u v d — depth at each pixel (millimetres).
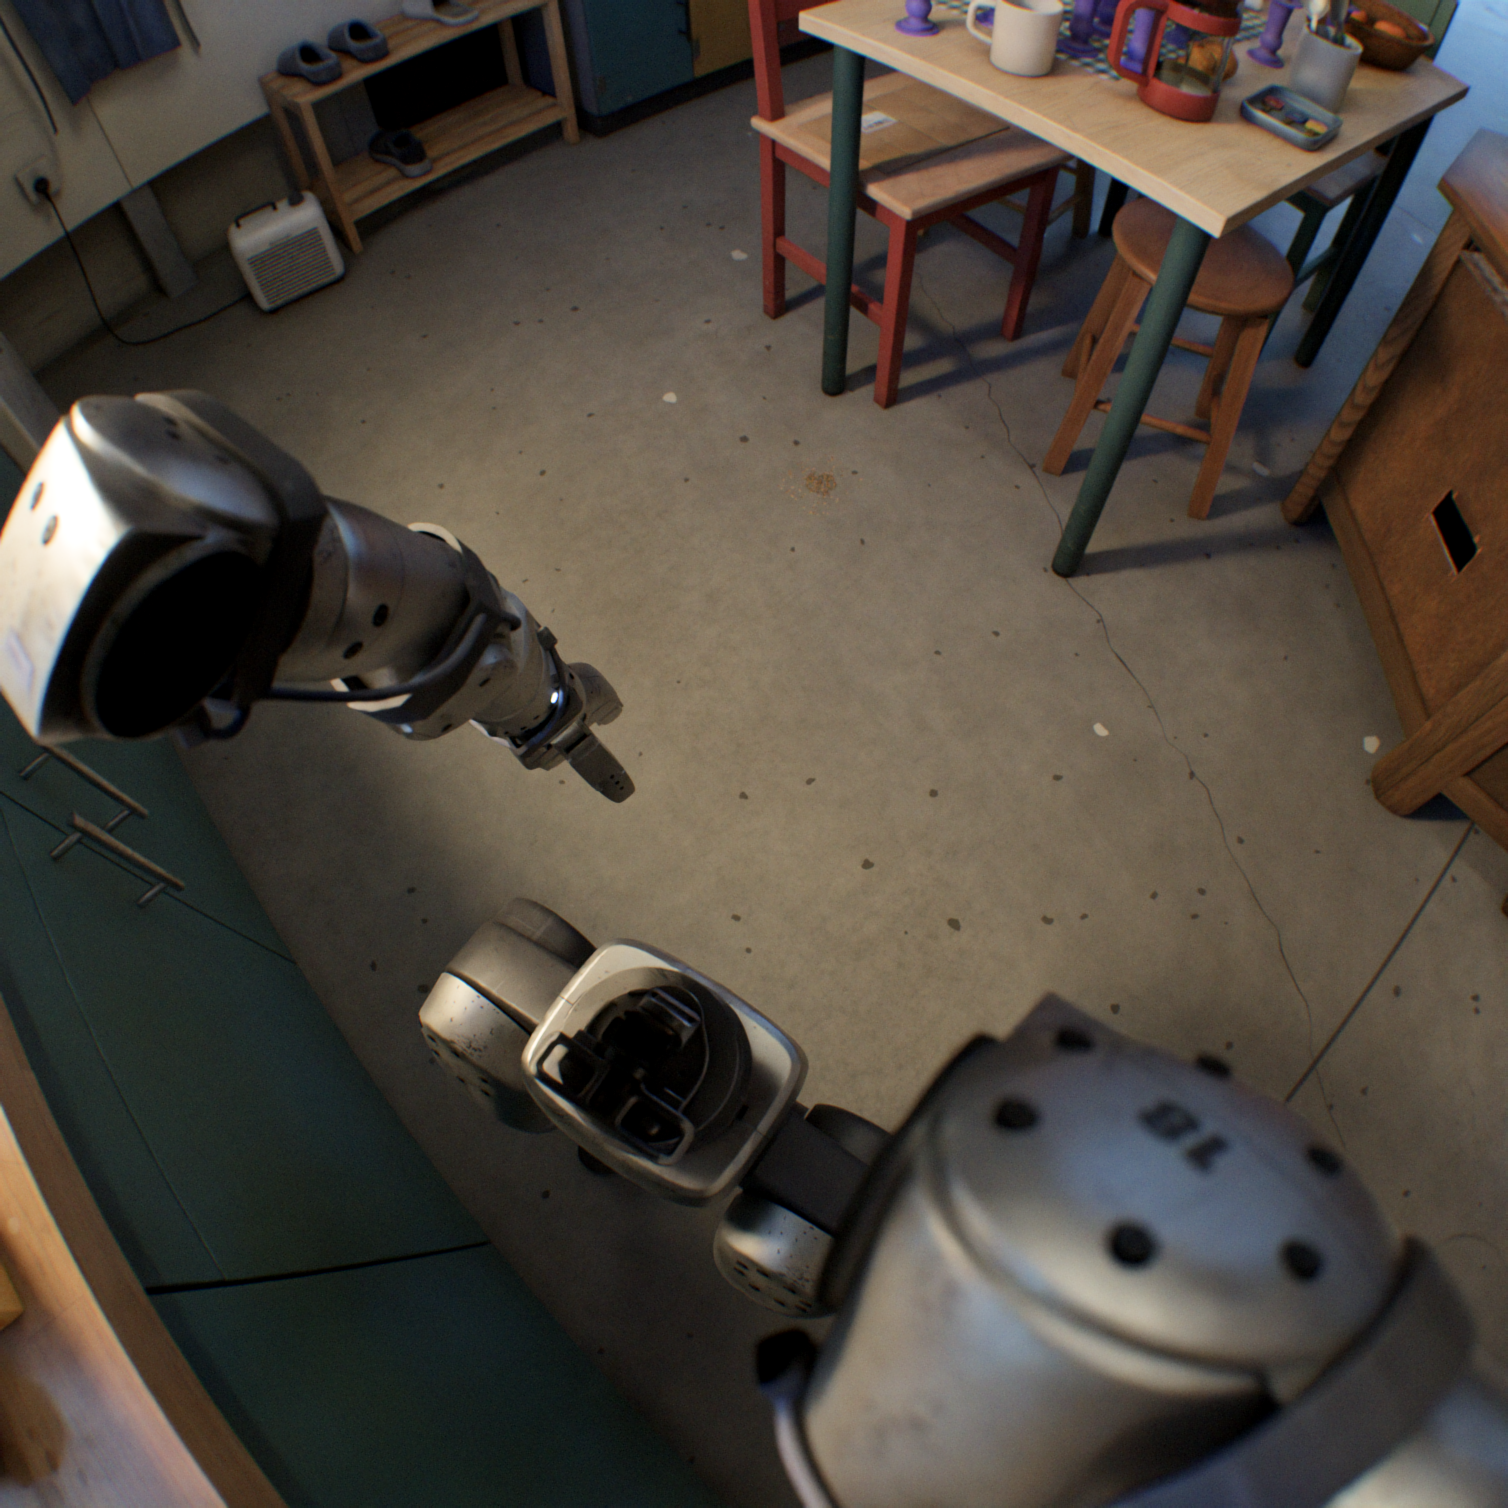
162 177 1775
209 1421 291
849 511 1576
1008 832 1331
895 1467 108
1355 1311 91
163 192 1806
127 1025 571
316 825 1353
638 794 1366
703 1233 1111
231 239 1700
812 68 2306
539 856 1329
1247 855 1305
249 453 225
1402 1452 74
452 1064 567
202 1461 266
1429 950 1228
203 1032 691
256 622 234
